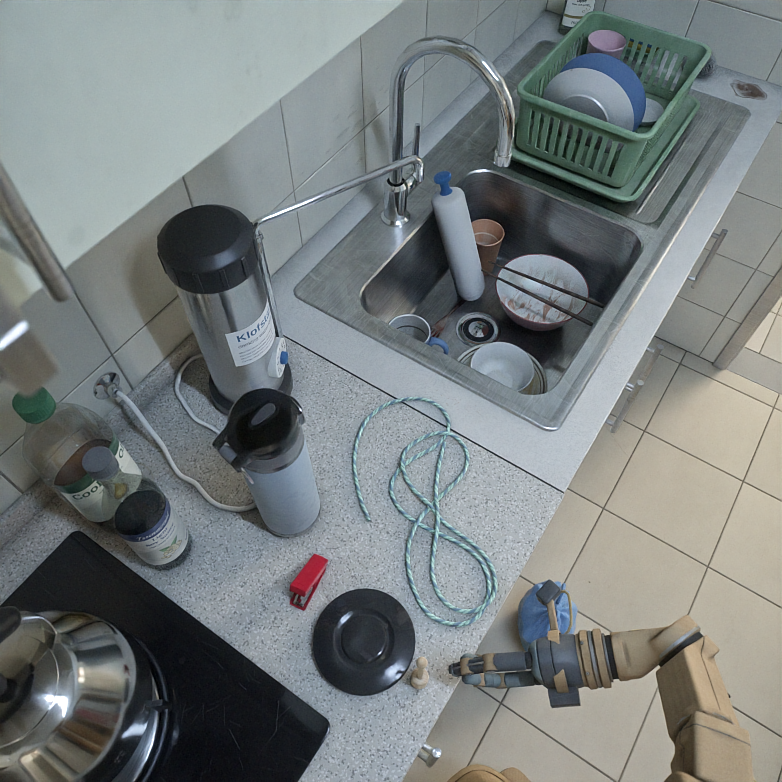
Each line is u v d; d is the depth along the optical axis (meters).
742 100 1.421
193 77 0.376
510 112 0.916
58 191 0.337
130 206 0.381
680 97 1.202
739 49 1.447
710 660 0.657
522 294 1.348
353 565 0.867
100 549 0.870
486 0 1.336
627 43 1.366
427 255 1.295
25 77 0.295
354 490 0.925
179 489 0.925
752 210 1.690
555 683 0.693
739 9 1.395
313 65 0.461
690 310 2.027
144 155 0.372
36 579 0.848
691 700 0.572
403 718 0.768
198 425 0.981
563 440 0.968
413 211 1.228
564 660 0.689
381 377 1.028
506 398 1.005
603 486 1.890
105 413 0.947
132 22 0.327
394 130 1.054
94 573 0.852
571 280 1.316
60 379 0.842
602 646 0.690
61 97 0.314
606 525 1.826
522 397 1.006
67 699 0.624
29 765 0.605
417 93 1.277
